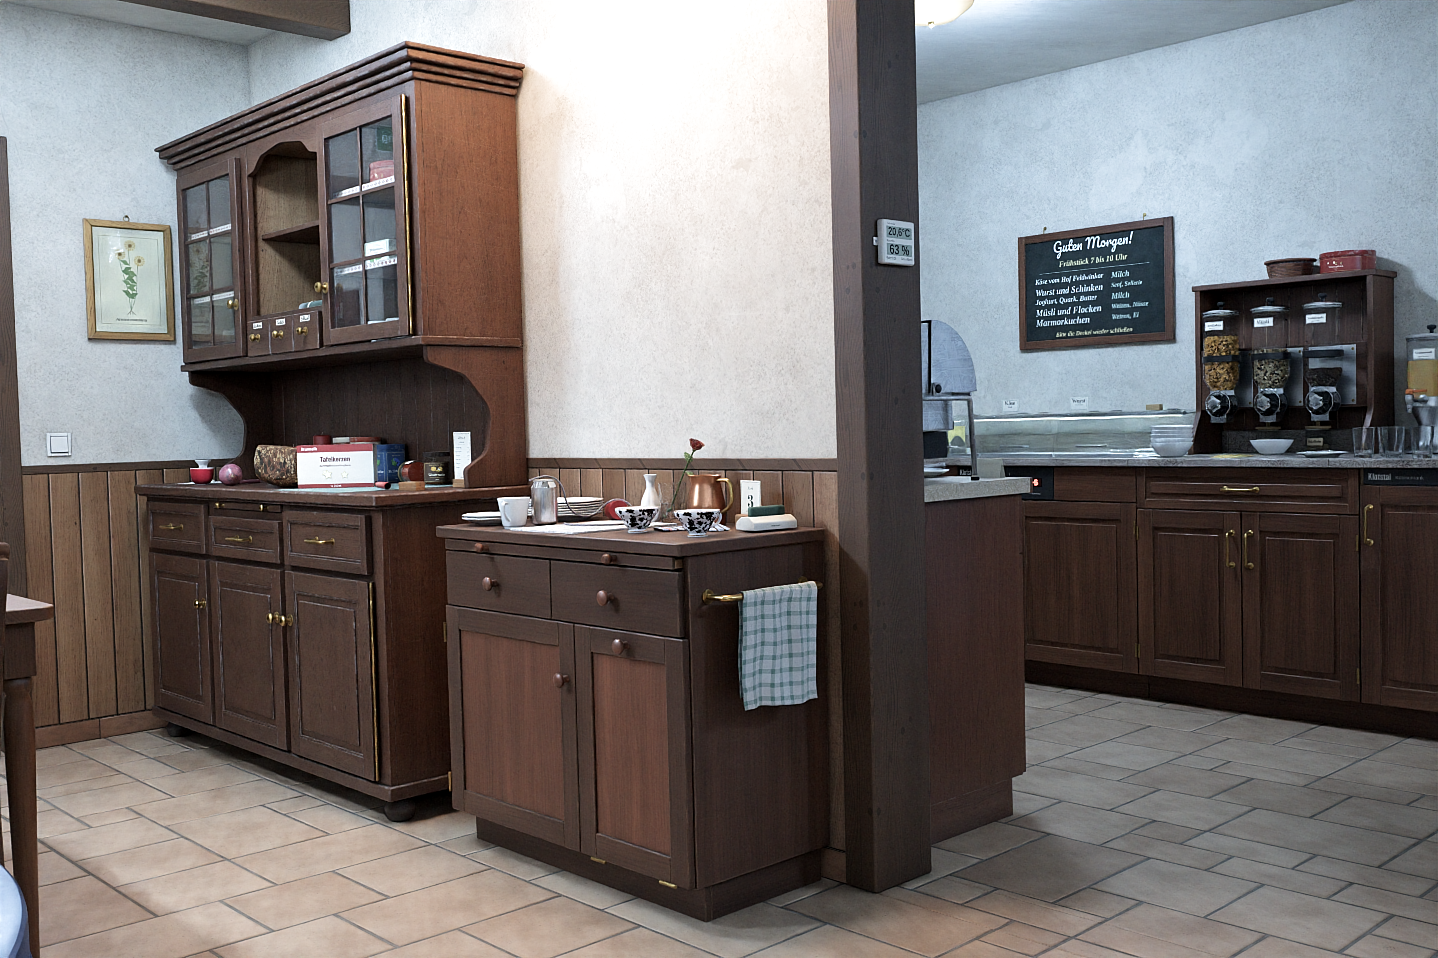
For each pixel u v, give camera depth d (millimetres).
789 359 3179
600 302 3684
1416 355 4648
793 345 3168
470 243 3808
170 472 4991
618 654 2937
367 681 3667
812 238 3109
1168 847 3325
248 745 4267
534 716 3234
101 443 4828
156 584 4737
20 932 576
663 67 3454
